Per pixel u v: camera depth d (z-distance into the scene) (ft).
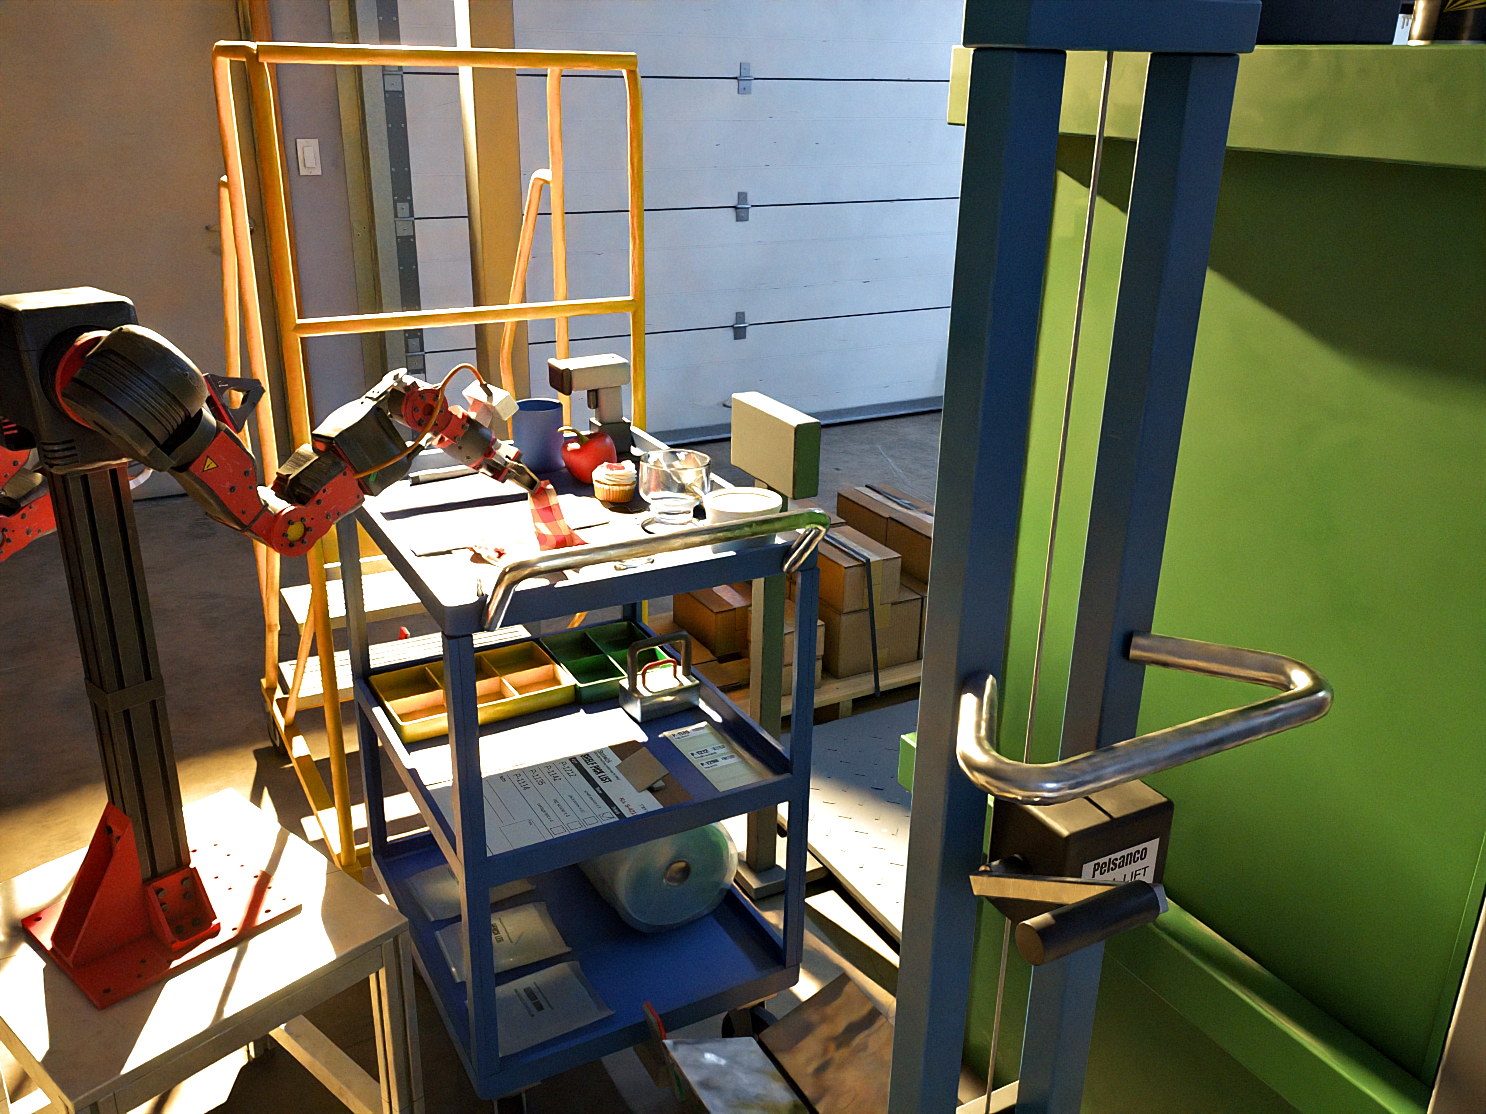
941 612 2.797
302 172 13.924
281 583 12.453
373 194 14.120
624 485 6.064
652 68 15.250
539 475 6.489
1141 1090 5.301
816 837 8.199
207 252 14.033
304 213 14.086
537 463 6.487
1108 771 2.463
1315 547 4.125
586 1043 5.745
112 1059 4.507
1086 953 3.366
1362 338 3.862
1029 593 5.408
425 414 4.907
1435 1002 4.018
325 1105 6.345
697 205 16.119
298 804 8.837
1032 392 5.188
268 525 4.496
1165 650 2.977
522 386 9.889
